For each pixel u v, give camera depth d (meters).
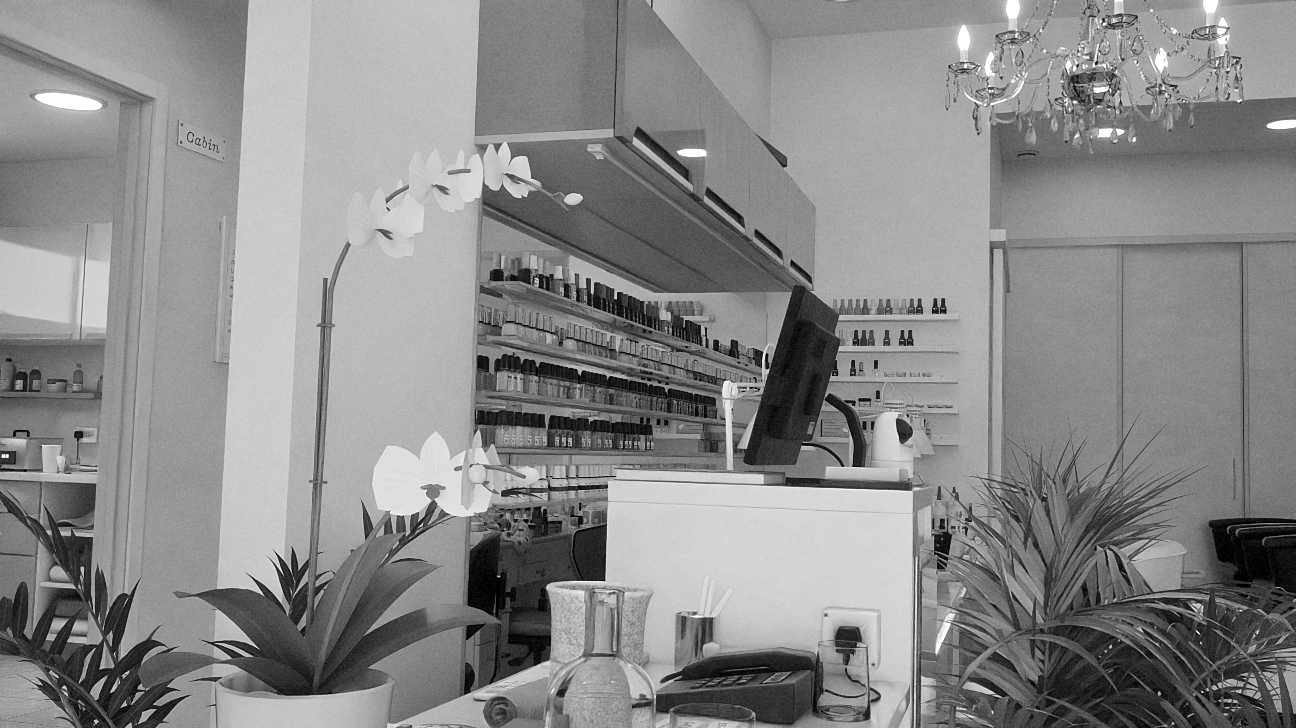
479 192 1.019
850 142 5.381
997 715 1.530
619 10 2.479
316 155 1.985
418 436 2.324
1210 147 7.176
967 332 5.168
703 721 1.488
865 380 5.189
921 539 2.105
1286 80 4.880
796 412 2.011
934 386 5.191
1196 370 7.247
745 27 5.007
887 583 1.806
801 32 5.421
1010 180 7.598
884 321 5.251
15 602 1.488
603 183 2.890
